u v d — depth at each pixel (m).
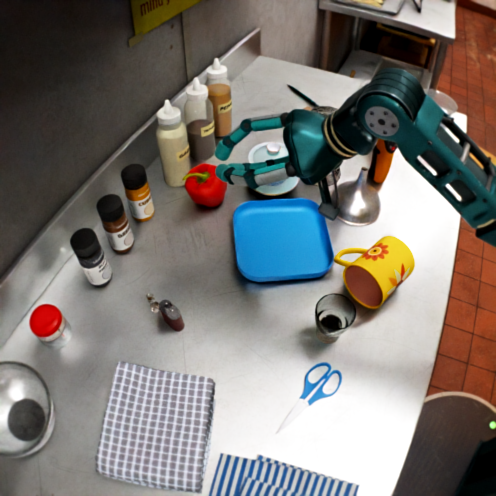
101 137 0.752
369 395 0.585
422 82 2.496
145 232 0.796
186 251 0.766
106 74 0.694
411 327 0.659
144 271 0.737
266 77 1.177
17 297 0.637
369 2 1.650
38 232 0.671
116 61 0.704
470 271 1.806
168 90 0.907
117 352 0.633
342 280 0.724
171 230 0.799
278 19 1.347
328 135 0.481
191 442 0.481
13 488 0.462
